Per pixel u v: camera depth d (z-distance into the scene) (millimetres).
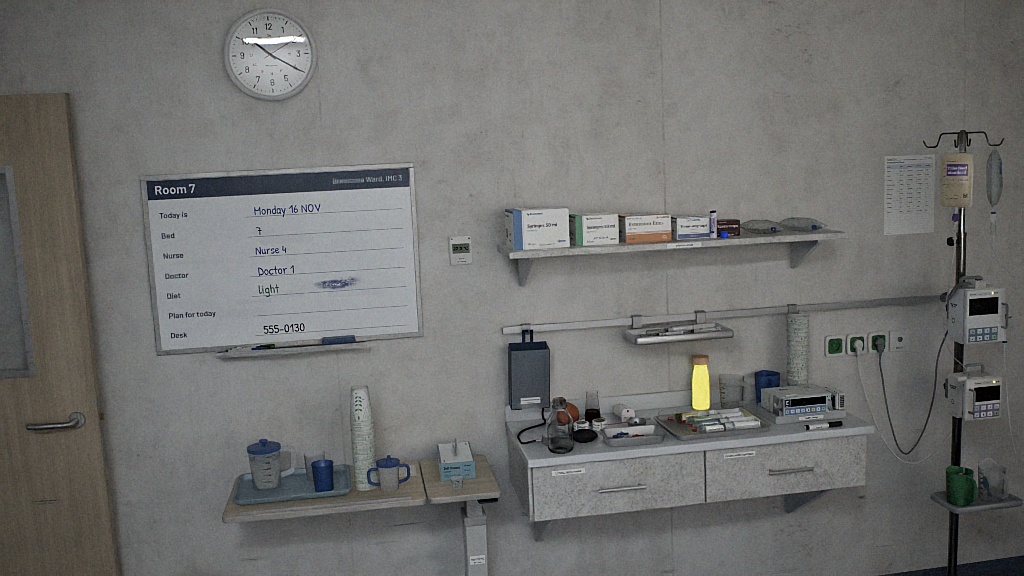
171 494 3350
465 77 3325
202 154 3218
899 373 3744
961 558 3903
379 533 3489
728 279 3577
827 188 3594
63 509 3148
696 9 3424
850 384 3715
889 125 3601
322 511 2973
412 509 3497
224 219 3245
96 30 3112
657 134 3461
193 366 3305
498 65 3338
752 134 3519
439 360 3441
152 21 3137
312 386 3380
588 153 3430
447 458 3224
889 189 3634
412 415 3452
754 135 3521
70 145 3013
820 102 3545
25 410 3088
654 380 3582
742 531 3723
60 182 3015
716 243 3267
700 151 3496
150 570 3372
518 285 3452
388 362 3413
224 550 3406
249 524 3408
